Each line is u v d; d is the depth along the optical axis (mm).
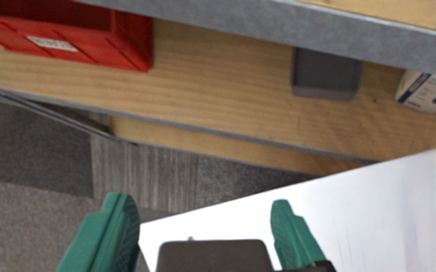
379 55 216
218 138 905
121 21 428
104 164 1052
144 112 552
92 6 496
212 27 220
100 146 1032
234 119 552
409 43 196
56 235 1148
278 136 560
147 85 537
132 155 1039
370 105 537
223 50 515
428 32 182
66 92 545
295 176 1047
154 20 504
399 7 178
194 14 208
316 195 390
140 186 1075
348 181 383
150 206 1098
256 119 551
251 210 400
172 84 535
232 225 407
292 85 492
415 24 180
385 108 538
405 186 383
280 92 535
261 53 515
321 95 517
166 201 1090
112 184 1075
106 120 1003
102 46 449
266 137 561
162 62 524
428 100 490
